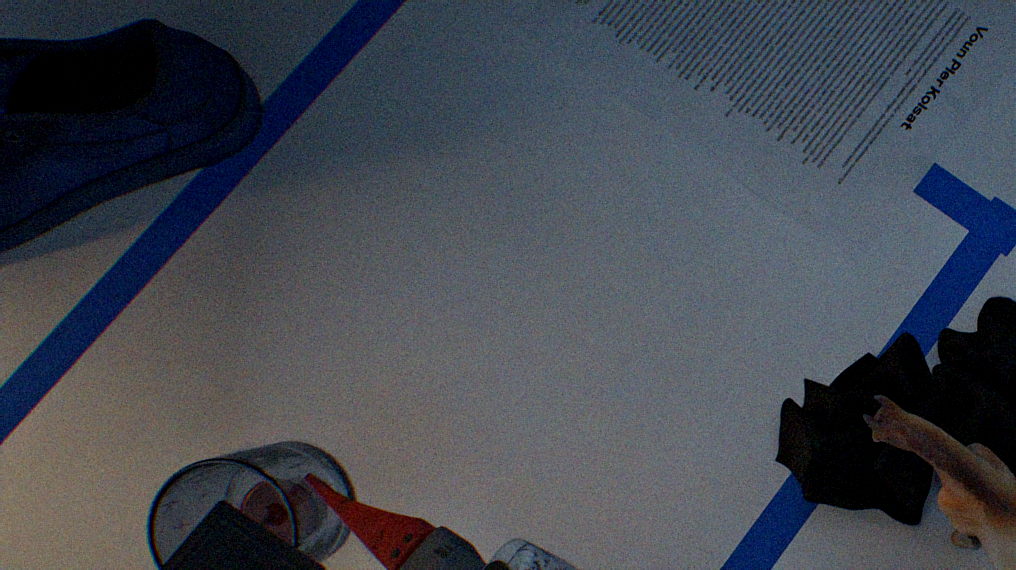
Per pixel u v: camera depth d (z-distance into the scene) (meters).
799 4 0.953
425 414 0.873
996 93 0.943
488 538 0.856
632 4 0.948
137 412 0.867
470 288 0.895
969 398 0.834
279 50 0.930
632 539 0.860
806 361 0.892
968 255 0.914
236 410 0.869
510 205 0.910
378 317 0.888
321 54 0.930
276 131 0.915
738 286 0.902
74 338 0.876
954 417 0.840
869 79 0.941
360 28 0.936
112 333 0.878
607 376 0.884
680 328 0.894
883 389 0.876
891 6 0.955
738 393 0.885
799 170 0.923
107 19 0.930
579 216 0.910
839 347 0.895
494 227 0.905
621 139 0.924
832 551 0.863
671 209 0.913
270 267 0.893
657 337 0.892
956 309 0.904
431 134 0.919
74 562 0.843
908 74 0.943
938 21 0.954
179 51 0.833
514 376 0.882
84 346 0.875
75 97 0.894
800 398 0.886
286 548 0.511
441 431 0.871
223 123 0.882
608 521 0.862
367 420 0.871
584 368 0.885
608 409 0.879
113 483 0.855
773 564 0.859
